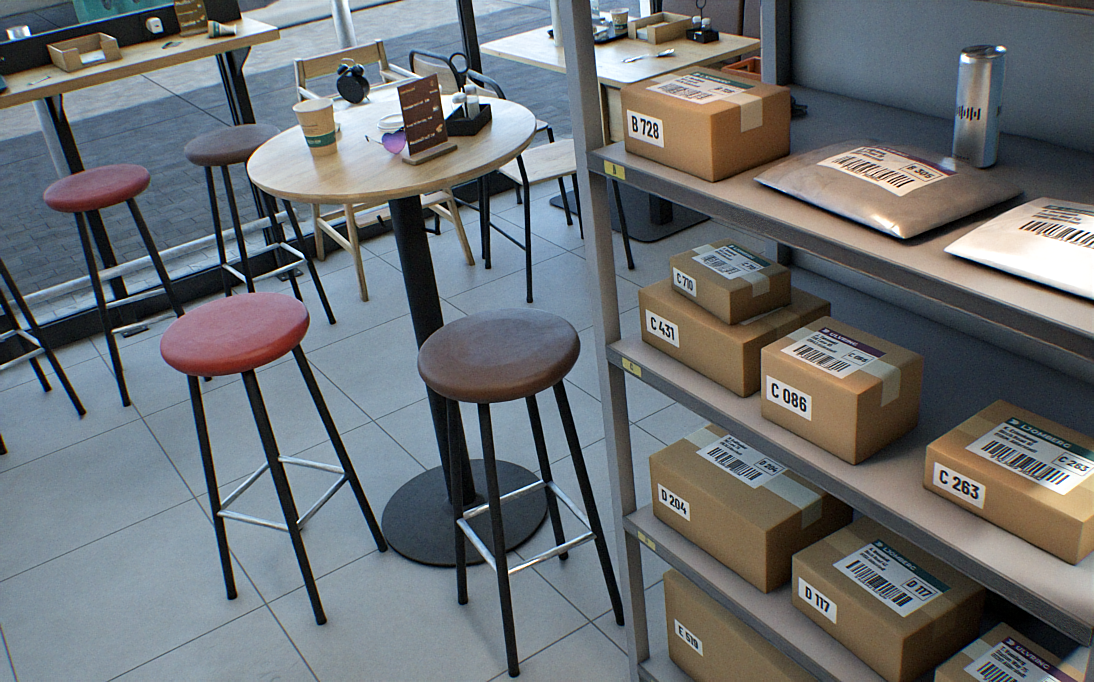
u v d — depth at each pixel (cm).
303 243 386.7
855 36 168.7
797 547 179.1
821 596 167.3
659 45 419.2
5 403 377.7
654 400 331.3
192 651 256.6
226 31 370.3
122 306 412.1
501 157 219.6
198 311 246.9
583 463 226.9
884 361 145.0
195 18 382.1
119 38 377.2
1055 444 132.8
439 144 227.1
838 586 163.1
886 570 165.1
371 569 276.0
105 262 402.1
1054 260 109.7
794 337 153.4
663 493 194.2
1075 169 137.3
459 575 255.2
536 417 241.7
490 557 232.2
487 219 420.3
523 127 234.7
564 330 218.7
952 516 133.7
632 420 323.0
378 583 270.9
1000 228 117.9
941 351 168.1
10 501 322.4
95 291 348.2
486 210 418.4
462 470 281.8
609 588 243.0
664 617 249.0
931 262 118.9
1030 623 166.3
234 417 351.1
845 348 149.3
